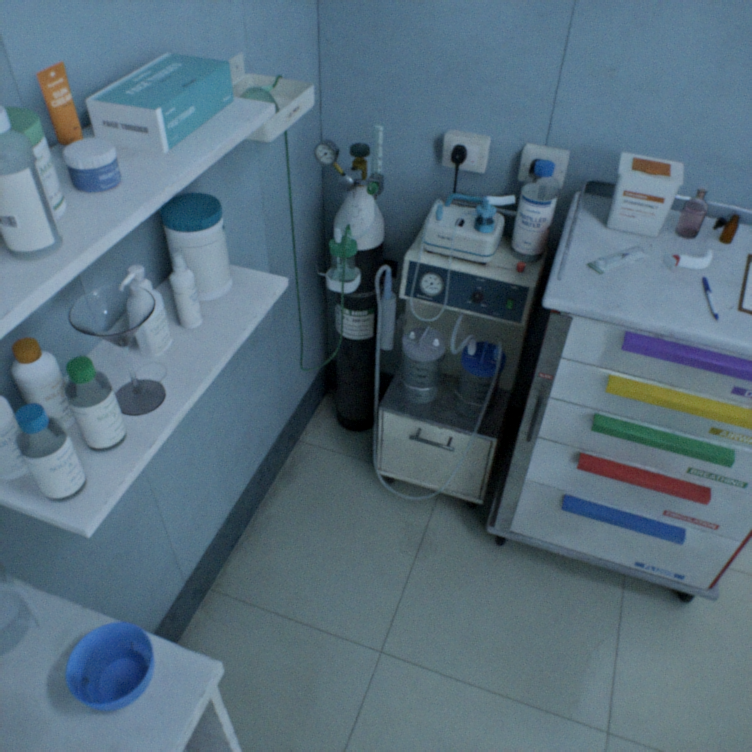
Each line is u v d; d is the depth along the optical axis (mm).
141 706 813
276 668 1701
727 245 1469
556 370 1407
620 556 1755
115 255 1114
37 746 773
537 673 1712
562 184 1629
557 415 1505
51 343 1020
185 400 1035
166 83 933
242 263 1562
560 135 1587
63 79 834
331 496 2104
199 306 1150
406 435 1886
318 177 1864
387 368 2306
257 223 1582
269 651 1733
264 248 1654
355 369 2110
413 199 1839
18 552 1067
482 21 1480
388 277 1958
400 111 1685
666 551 1680
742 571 1947
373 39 1589
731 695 1679
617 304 1292
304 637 1764
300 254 1885
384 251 1987
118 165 834
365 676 1693
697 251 1446
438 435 1840
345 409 2255
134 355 1107
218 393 1618
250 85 1369
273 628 1779
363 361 2089
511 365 1844
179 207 1138
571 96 1520
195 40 1166
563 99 1530
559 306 1302
